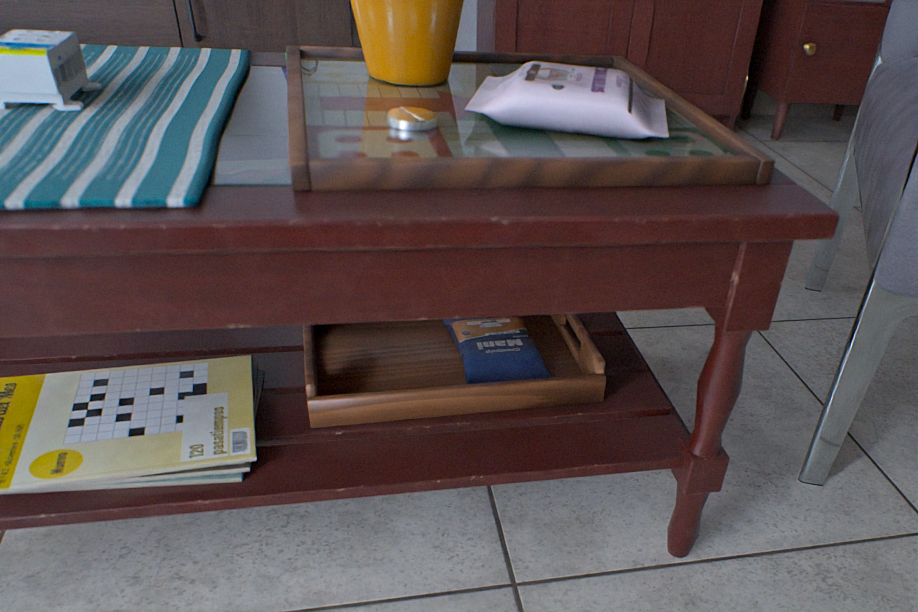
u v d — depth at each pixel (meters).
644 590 0.889
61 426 0.780
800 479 1.071
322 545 0.905
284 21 1.832
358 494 0.771
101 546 0.876
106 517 0.718
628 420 0.895
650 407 0.920
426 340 0.987
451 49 0.821
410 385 0.903
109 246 0.531
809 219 0.649
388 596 0.852
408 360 0.946
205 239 0.543
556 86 0.705
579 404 0.914
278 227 0.550
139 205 0.544
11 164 0.581
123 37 1.777
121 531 0.896
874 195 0.966
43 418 0.788
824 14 2.215
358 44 2.295
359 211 0.574
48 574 0.837
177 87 0.785
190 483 0.748
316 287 0.615
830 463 1.043
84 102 0.720
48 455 0.743
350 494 0.769
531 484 1.023
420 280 0.632
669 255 0.673
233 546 0.892
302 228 0.555
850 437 1.169
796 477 1.080
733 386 0.779
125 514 0.721
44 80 0.675
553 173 0.640
